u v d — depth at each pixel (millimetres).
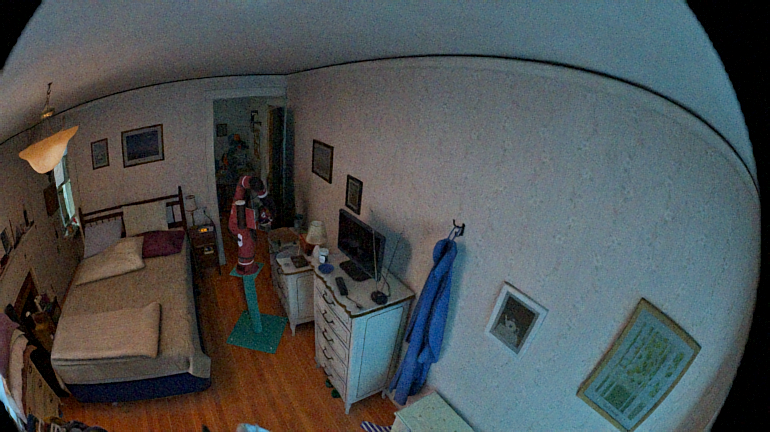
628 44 289
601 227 748
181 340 1660
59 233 2450
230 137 4560
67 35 215
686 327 407
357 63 1770
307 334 2797
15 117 413
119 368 1334
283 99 3269
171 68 1479
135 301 1877
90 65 611
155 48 798
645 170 558
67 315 1429
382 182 1835
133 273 2193
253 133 5195
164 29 586
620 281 691
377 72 1657
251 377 2217
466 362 1415
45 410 636
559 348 927
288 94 3145
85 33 289
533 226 1002
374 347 1758
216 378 2121
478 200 1224
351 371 1751
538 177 946
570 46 510
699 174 347
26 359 677
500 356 1209
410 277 1746
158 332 1619
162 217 2866
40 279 1637
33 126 1298
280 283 2750
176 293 2080
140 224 2704
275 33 942
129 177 2569
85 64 557
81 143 1991
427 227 1548
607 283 740
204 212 3218
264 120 4302
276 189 3332
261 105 4405
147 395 1538
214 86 2713
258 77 2923
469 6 492
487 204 1185
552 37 507
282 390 2153
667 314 501
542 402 986
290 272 2401
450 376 1538
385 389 2115
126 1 267
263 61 1817
